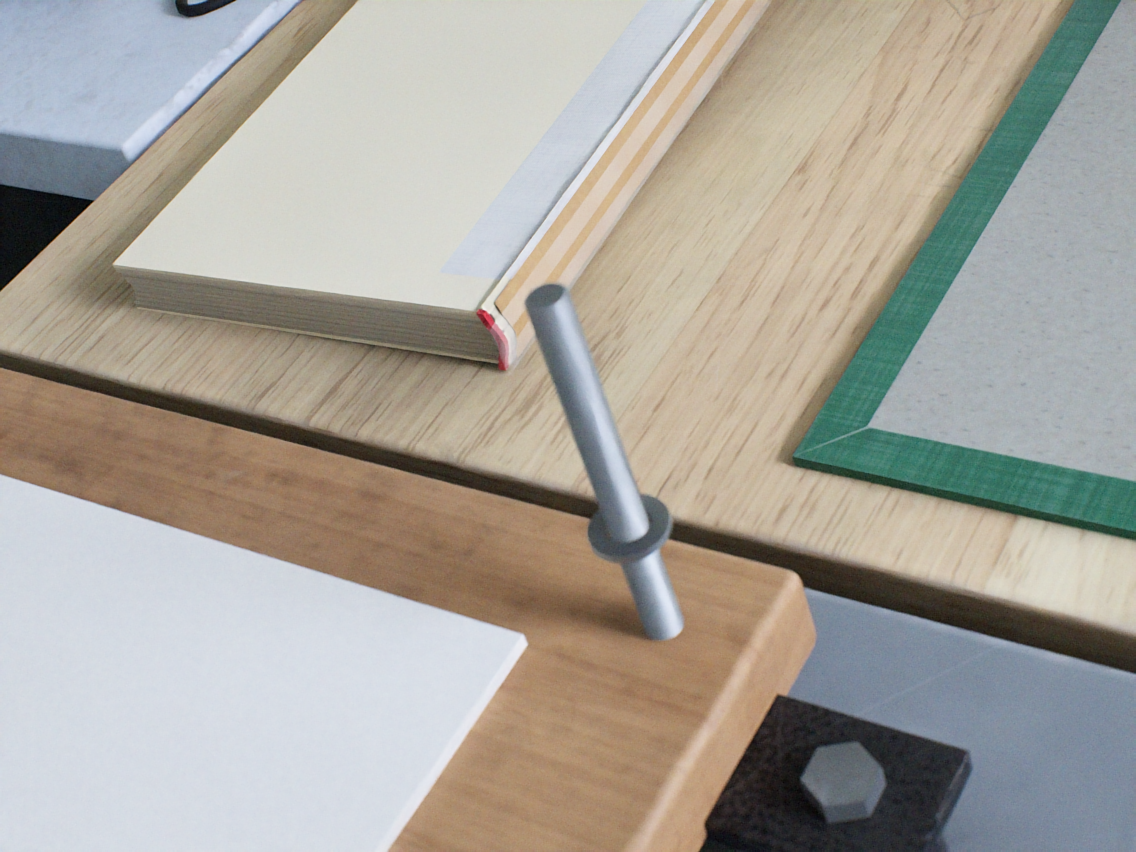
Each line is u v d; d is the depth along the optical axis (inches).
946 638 15.00
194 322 21.43
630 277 19.74
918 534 15.91
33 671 15.15
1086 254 17.80
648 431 17.86
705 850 14.15
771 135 20.96
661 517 12.95
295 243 20.70
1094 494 15.53
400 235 20.19
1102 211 18.20
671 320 19.01
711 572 14.01
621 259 20.02
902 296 18.08
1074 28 20.62
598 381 12.06
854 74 21.40
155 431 17.30
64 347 21.81
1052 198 18.57
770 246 19.46
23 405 18.22
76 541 16.24
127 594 15.53
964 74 20.78
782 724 13.55
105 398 17.93
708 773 13.03
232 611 15.01
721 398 17.91
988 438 16.37
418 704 13.70
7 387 18.54
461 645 14.02
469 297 18.96
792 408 17.53
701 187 20.59
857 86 21.20
